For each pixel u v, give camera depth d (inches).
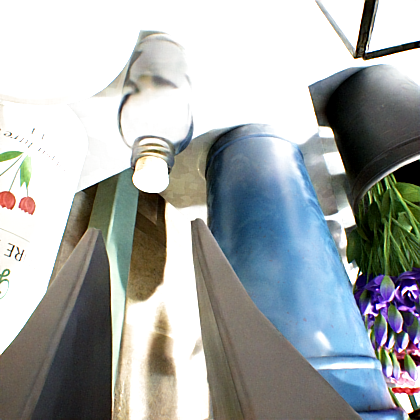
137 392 14.12
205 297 2.00
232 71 7.39
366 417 7.48
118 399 12.98
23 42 4.62
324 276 10.30
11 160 5.94
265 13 6.32
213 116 8.51
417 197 15.61
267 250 10.80
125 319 14.94
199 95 7.91
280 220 11.52
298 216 11.77
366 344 9.50
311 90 23.97
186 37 6.65
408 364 16.35
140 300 16.45
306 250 10.78
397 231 16.27
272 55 7.09
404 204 15.55
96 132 8.77
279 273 10.17
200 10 6.21
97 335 2.17
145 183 4.86
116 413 12.66
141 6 3.18
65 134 7.48
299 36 6.75
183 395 17.28
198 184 19.47
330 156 30.54
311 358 8.42
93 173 10.25
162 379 16.04
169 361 17.10
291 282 9.93
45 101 4.06
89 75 4.02
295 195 12.52
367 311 14.40
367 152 18.98
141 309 16.29
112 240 12.18
